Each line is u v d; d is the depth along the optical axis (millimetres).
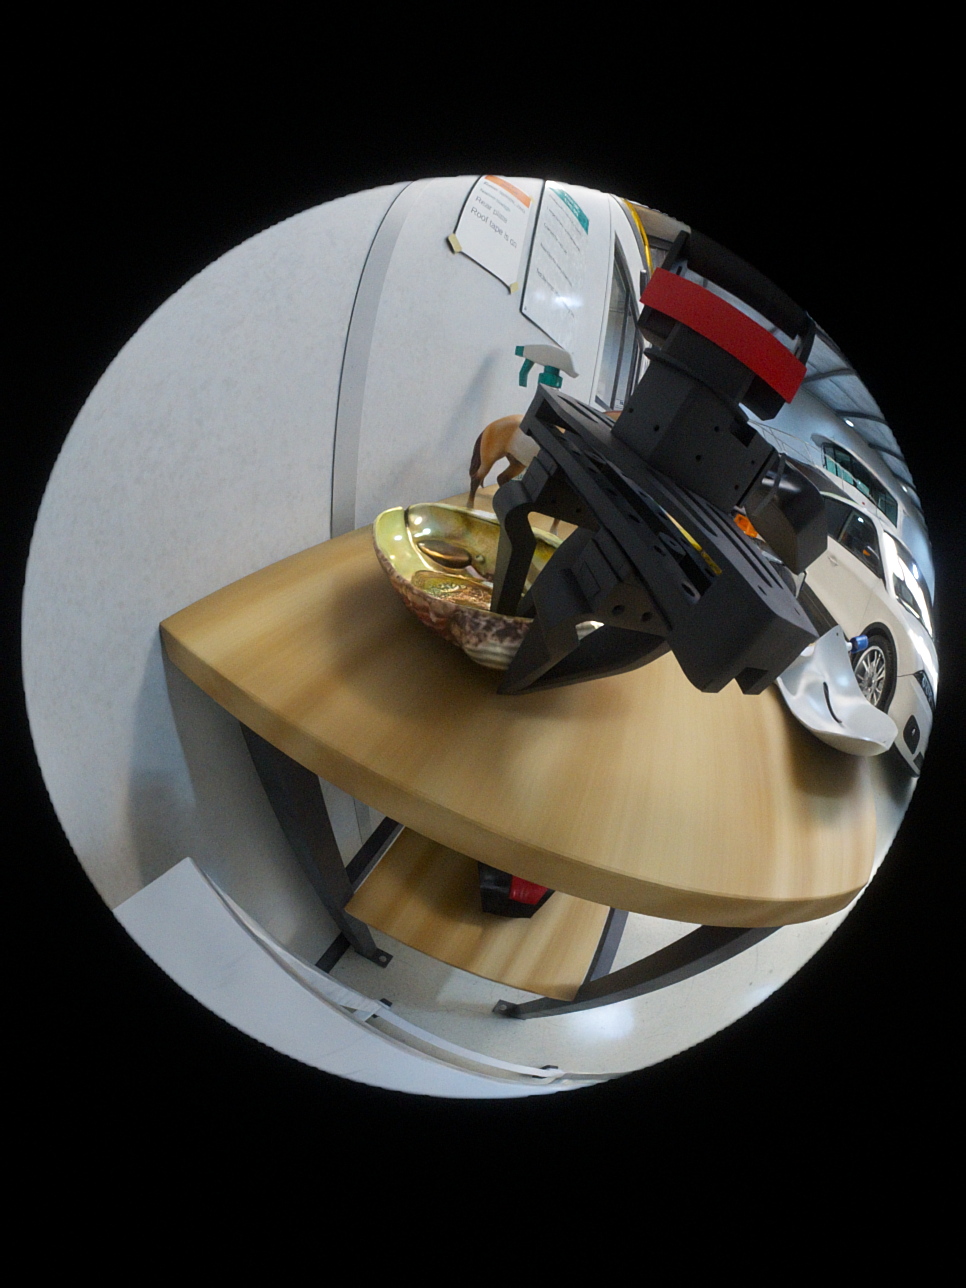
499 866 141
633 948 744
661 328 88
